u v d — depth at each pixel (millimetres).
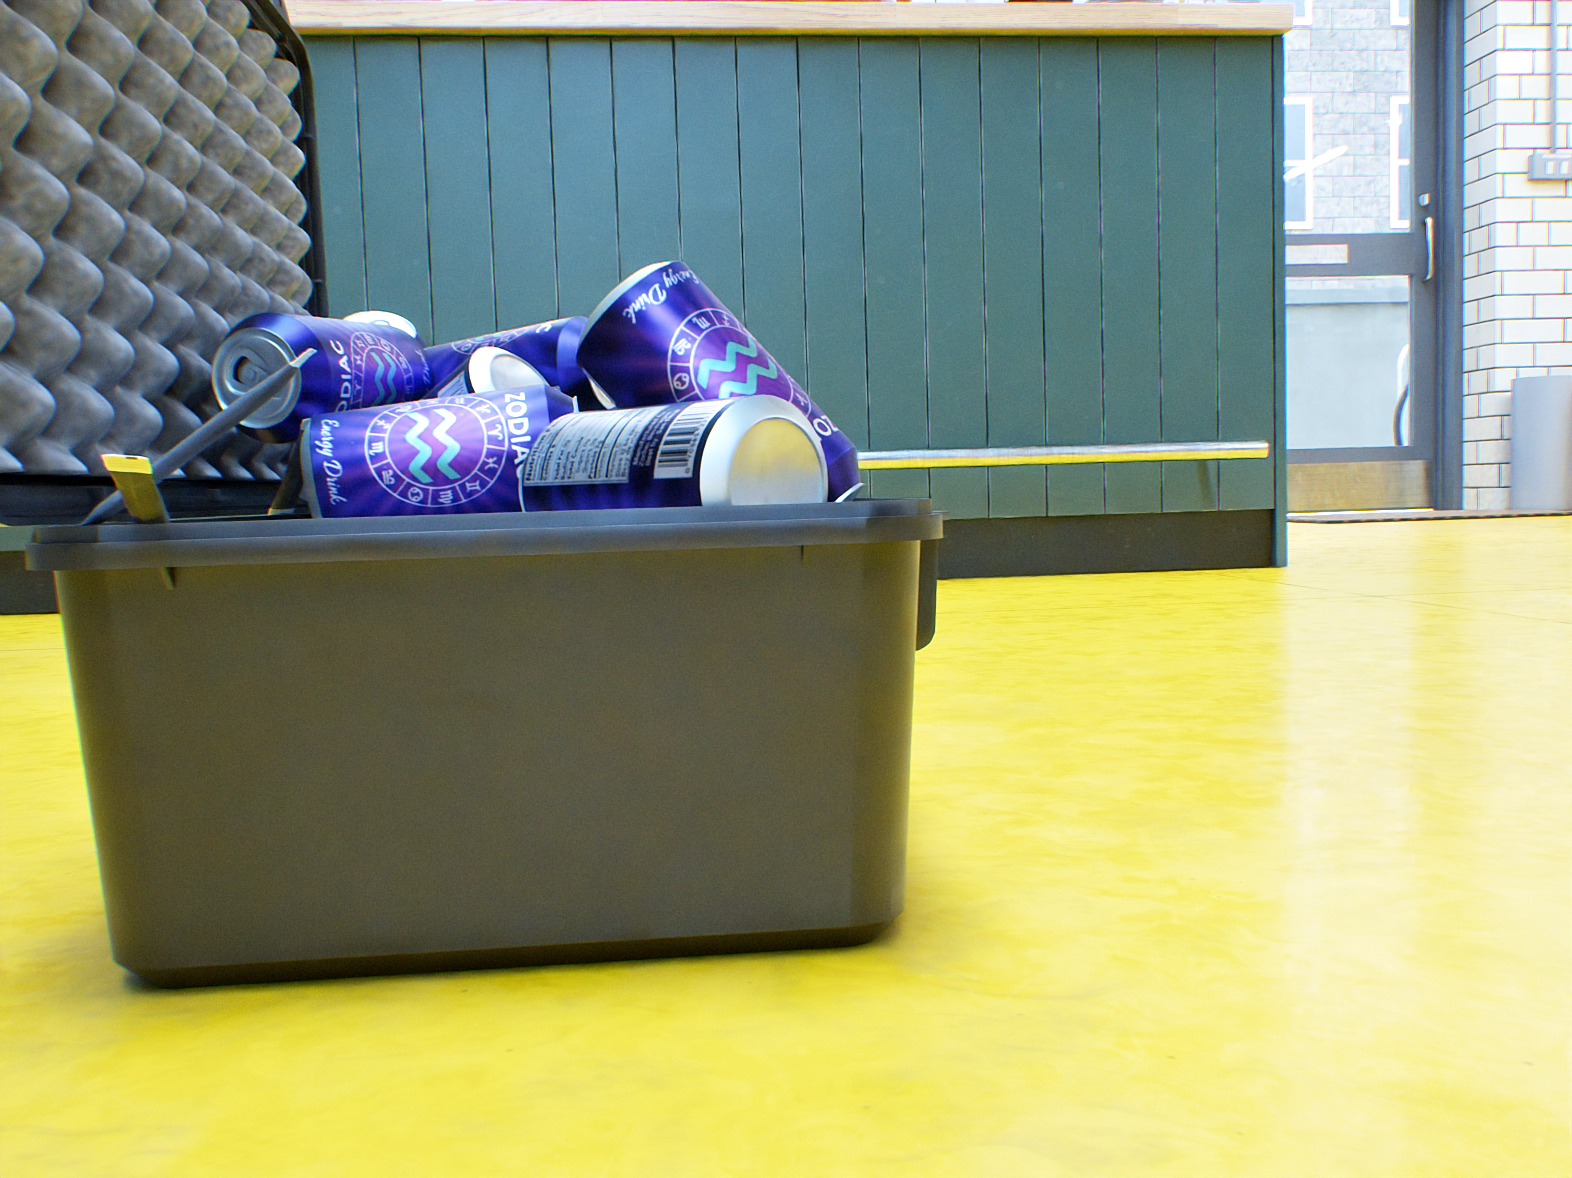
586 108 2182
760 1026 403
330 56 2139
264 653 431
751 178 2215
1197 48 2272
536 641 438
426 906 445
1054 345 2282
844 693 450
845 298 2243
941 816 652
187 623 427
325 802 438
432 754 440
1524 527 3657
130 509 415
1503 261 5079
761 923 457
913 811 664
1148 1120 336
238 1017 423
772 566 443
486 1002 429
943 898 522
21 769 847
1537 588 1789
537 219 2186
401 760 439
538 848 447
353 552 422
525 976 451
